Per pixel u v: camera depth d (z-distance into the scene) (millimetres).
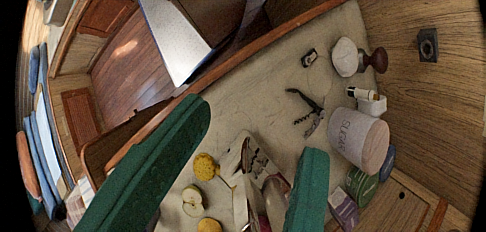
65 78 530
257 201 201
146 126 262
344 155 298
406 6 185
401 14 209
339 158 387
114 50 945
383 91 362
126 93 1019
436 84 152
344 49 293
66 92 527
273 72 326
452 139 108
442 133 144
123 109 1027
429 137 193
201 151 322
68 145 474
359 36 352
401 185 299
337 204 354
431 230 112
